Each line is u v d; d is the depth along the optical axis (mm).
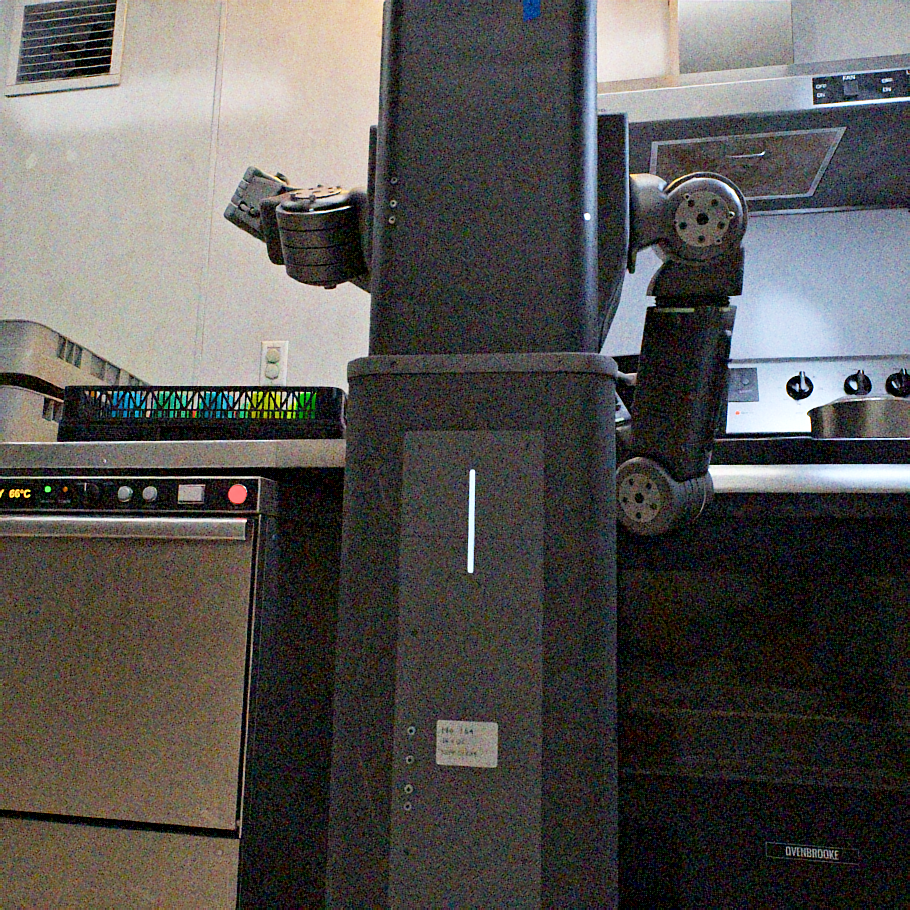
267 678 1252
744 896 1036
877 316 1729
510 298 679
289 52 2112
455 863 600
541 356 650
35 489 1302
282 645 1308
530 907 588
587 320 674
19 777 1236
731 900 1039
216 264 2056
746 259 1801
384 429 661
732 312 894
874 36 1823
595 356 648
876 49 1818
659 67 1910
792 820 1039
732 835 1050
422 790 611
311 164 2048
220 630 1211
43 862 1212
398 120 719
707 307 863
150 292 2081
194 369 2020
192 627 1220
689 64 1649
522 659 616
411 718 620
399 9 736
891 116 1427
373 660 633
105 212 2145
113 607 1250
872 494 1077
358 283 1350
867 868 1015
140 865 1183
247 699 1191
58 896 1199
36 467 1368
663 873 1059
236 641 1203
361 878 609
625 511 961
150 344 2057
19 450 1377
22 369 1528
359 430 668
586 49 711
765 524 1101
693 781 1069
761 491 1045
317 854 1450
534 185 691
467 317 681
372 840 612
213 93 2137
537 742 605
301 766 1383
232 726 1184
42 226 2176
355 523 656
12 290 2163
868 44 1823
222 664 1202
